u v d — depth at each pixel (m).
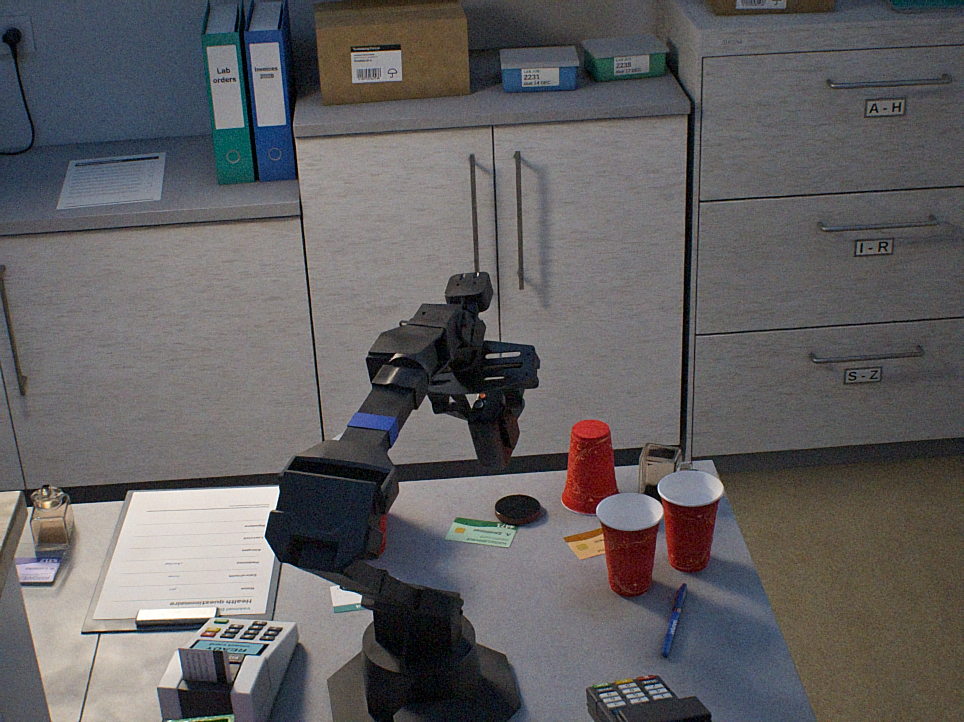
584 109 3.016
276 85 3.077
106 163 3.313
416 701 1.619
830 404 3.393
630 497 1.854
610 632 1.789
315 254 3.130
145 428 3.287
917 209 3.189
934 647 2.893
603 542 1.953
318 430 3.320
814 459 3.481
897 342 3.333
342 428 3.322
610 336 3.265
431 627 1.626
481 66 3.295
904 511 3.313
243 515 2.036
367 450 1.402
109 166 3.295
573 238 3.154
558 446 3.382
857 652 2.891
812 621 2.983
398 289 3.179
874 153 3.124
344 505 1.352
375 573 1.447
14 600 1.445
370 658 1.632
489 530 1.988
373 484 1.351
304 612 1.846
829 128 3.092
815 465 3.488
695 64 3.016
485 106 3.046
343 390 3.279
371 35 3.036
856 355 3.340
